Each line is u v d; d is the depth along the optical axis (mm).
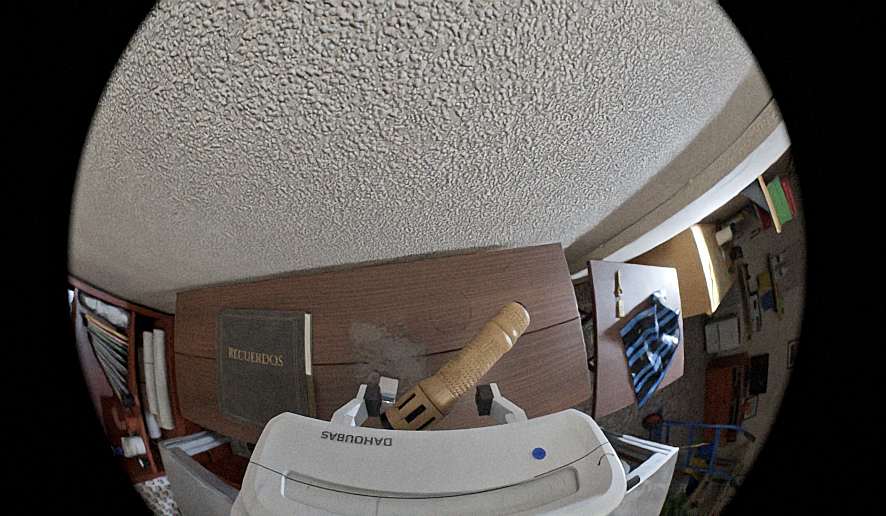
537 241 514
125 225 101
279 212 244
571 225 450
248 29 57
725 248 629
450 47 114
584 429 88
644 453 286
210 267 322
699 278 548
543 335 410
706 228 613
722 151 159
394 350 382
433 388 142
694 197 277
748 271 714
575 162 246
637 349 433
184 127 85
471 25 98
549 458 77
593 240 588
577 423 94
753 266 635
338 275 417
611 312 467
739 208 539
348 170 213
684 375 1087
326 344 374
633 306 477
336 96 133
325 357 366
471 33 104
